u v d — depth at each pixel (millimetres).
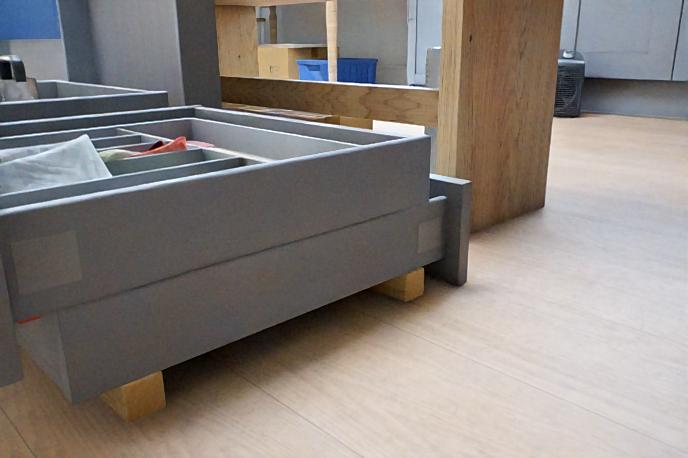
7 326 422
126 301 505
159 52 1306
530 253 934
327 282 666
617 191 1297
